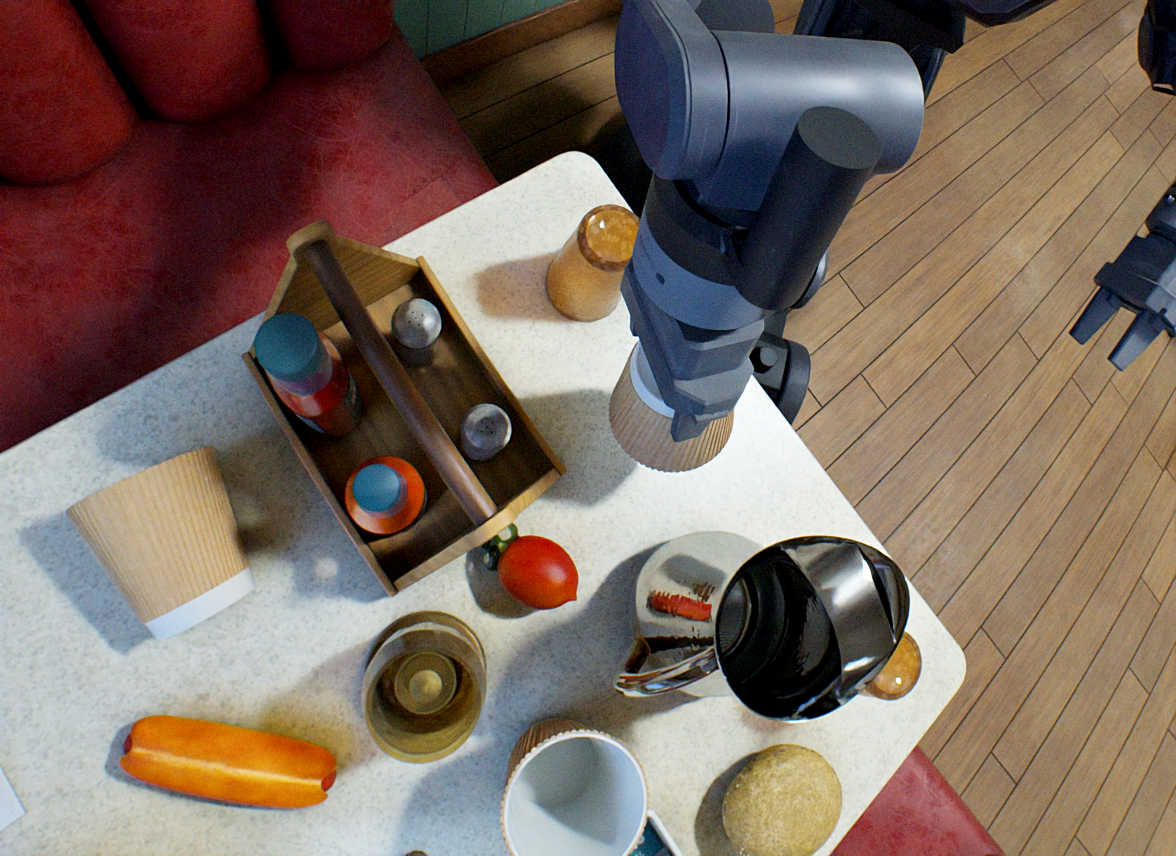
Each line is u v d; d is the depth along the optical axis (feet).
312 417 1.470
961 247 6.335
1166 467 6.287
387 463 1.504
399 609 1.707
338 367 1.468
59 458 1.521
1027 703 4.788
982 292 6.222
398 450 1.850
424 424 1.369
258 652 1.537
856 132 0.916
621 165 4.714
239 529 1.631
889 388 5.461
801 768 1.764
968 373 5.809
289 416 1.759
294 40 2.972
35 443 1.511
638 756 1.767
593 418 2.127
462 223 2.211
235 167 2.854
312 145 3.032
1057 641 5.097
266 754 1.387
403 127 3.255
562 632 1.838
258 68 2.894
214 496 1.476
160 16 2.311
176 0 2.301
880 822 2.749
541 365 2.132
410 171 3.180
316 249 1.417
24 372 2.238
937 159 6.662
